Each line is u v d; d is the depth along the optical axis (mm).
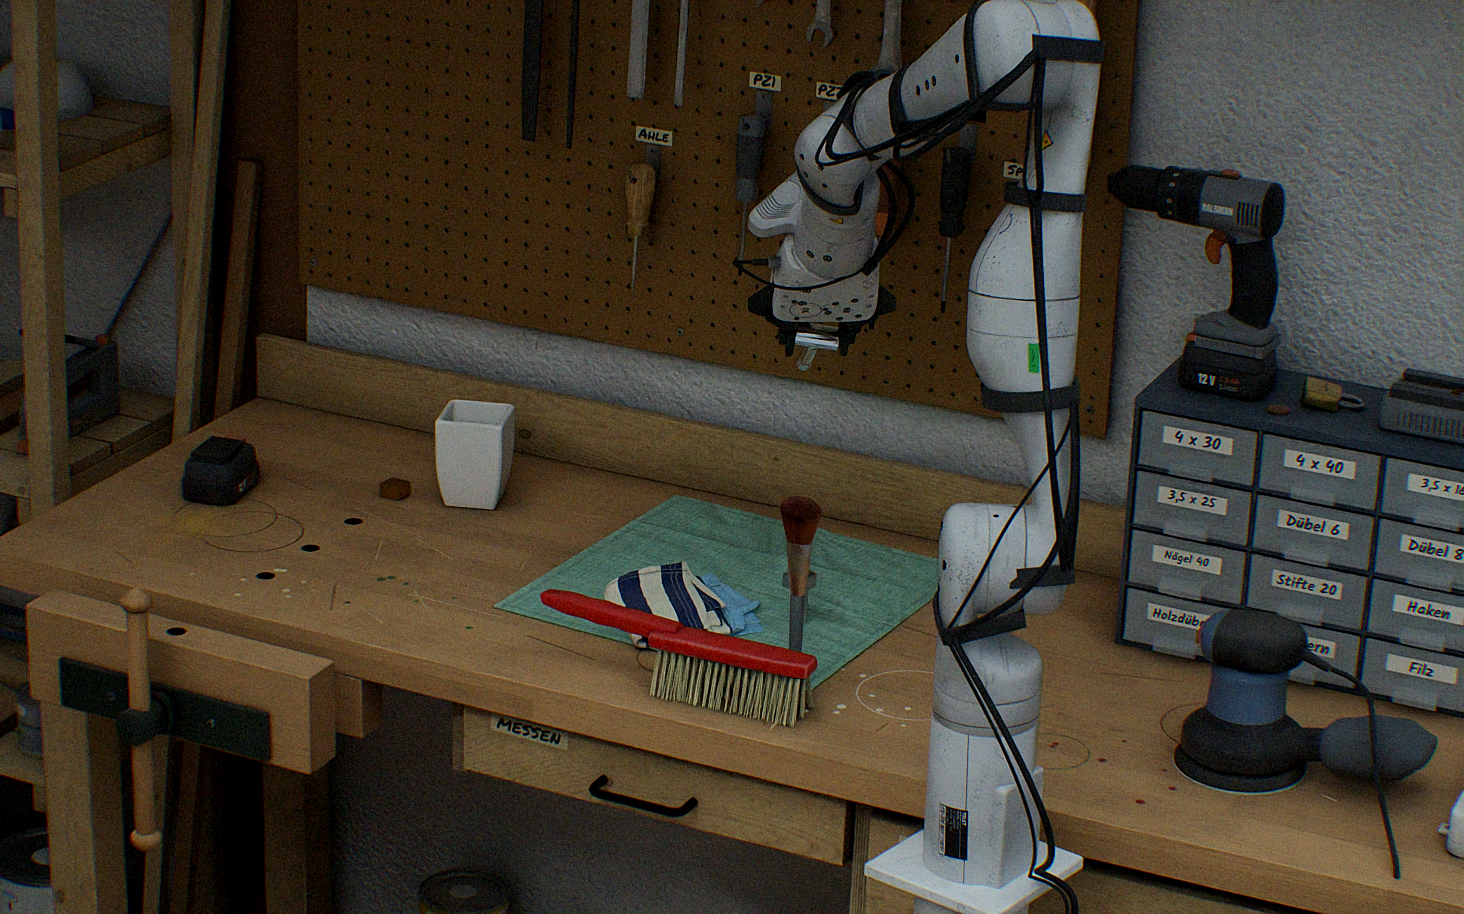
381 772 3949
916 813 2961
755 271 3479
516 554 3400
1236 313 3136
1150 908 2919
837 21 3346
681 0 3370
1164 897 2909
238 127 3745
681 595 3246
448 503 3512
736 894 3772
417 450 3669
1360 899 2789
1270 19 3166
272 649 3158
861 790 2979
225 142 3760
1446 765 3001
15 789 4235
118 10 3772
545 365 3662
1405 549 3069
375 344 3756
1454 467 3024
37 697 3267
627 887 3839
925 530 3474
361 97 3631
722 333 3521
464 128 3584
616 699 3082
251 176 3734
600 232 3549
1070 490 2629
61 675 3233
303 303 3781
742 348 3516
